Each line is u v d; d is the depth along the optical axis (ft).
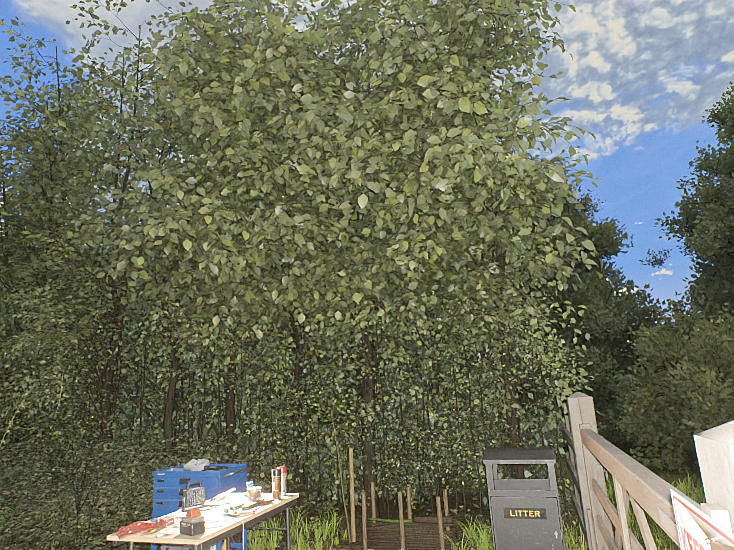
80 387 22.244
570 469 15.679
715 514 2.424
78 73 25.931
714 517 2.423
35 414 22.521
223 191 16.972
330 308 19.839
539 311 16.286
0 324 22.943
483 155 13.531
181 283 18.861
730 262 37.189
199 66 15.952
